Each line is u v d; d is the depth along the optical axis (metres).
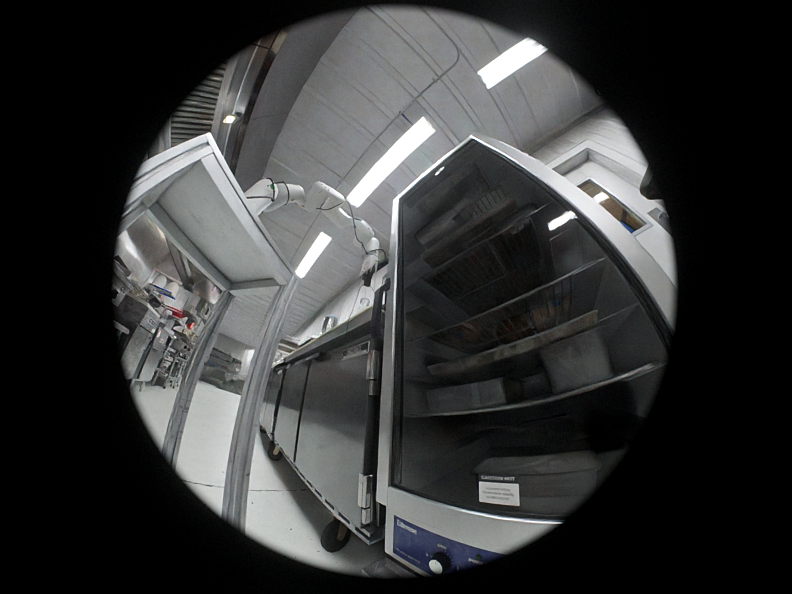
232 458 0.215
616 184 0.689
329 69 0.918
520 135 1.288
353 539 0.335
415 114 1.287
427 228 0.854
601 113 0.729
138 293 0.872
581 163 0.951
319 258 2.916
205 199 0.279
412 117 1.313
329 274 3.249
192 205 0.283
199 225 0.334
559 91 0.815
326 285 3.524
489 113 1.185
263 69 0.539
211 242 0.387
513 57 0.673
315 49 0.677
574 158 0.944
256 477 0.606
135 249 0.989
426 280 0.702
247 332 6.415
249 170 1.299
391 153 1.504
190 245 0.371
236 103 0.940
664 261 0.400
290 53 0.554
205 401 2.037
